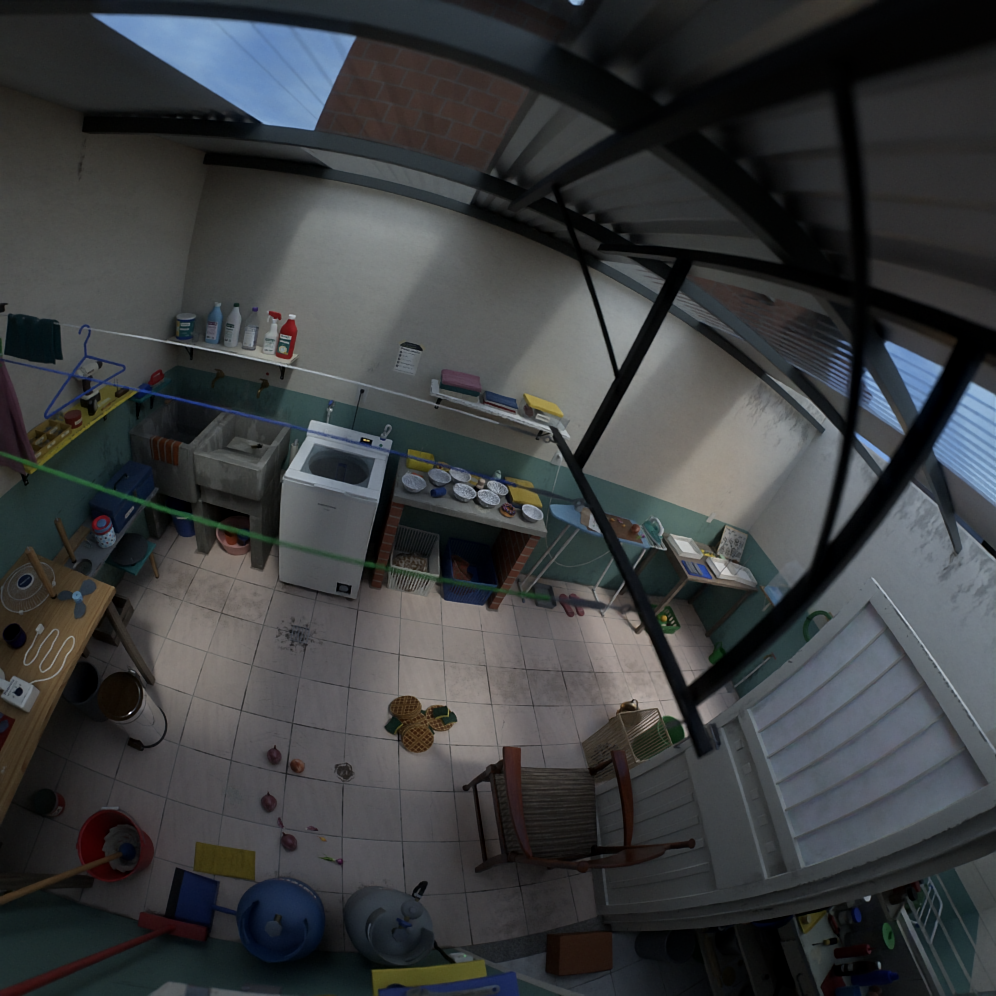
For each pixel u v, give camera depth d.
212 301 1.705
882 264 0.311
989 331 0.158
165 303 1.474
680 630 3.668
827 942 0.601
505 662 2.611
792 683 1.081
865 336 0.174
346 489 1.981
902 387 0.567
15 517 0.731
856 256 0.143
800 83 0.096
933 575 1.643
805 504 2.999
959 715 0.444
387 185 1.500
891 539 2.064
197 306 1.692
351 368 2.185
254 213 1.458
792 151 0.228
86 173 0.532
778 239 0.386
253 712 1.584
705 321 2.251
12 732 0.416
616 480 2.986
